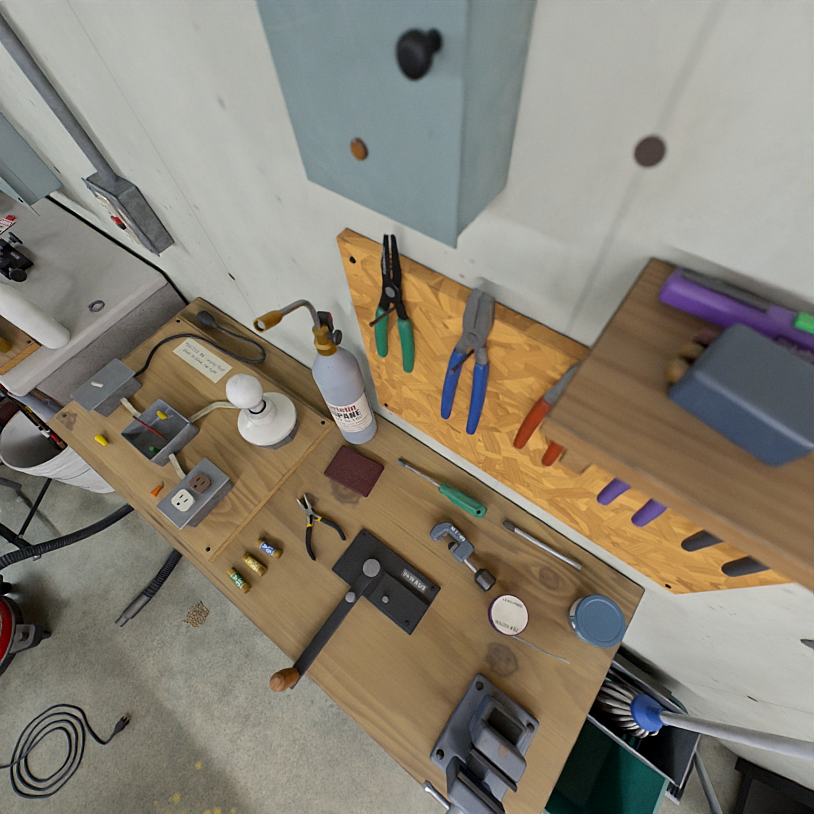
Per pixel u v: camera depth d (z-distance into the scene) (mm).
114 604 1552
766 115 175
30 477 1803
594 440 198
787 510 179
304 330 738
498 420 500
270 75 328
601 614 617
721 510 180
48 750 1359
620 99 202
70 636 1510
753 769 1196
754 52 164
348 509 756
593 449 199
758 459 187
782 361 180
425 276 383
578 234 270
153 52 397
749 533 176
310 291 595
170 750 1343
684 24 170
